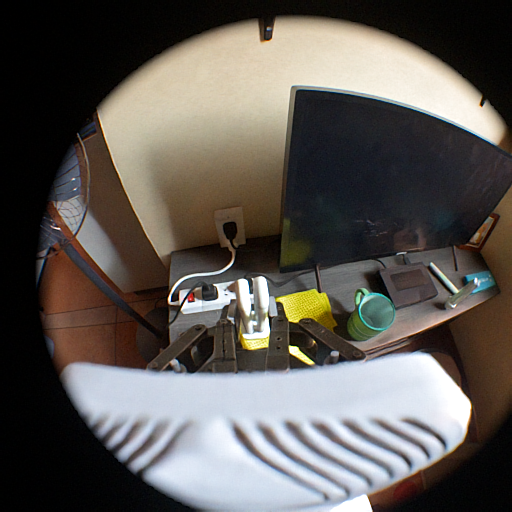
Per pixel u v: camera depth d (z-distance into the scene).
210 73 0.268
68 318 0.934
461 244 0.710
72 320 0.936
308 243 0.500
